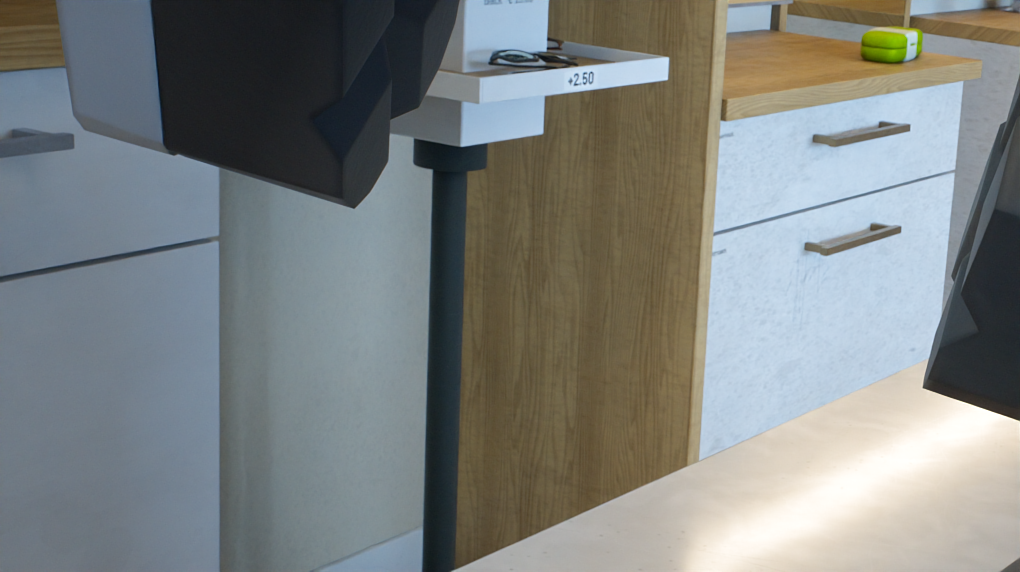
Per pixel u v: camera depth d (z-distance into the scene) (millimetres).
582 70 2110
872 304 3139
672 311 2632
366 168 106
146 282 1735
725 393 2770
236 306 2445
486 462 2822
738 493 582
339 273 2601
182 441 1810
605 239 2657
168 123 101
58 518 1697
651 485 582
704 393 2718
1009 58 3832
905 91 3099
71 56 99
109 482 1741
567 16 2614
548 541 531
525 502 2805
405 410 2777
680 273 2615
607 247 2658
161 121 101
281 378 2541
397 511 2804
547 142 2667
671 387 2657
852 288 3065
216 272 1807
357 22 96
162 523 1807
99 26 97
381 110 105
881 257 3136
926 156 3214
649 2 2554
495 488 2824
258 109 99
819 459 619
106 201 1678
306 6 93
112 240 1692
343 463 2681
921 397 696
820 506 577
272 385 2528
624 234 2642
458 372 2265
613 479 2729
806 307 2939
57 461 1684
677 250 2610
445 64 2096
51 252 1637
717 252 2675
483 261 2754
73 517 1712
